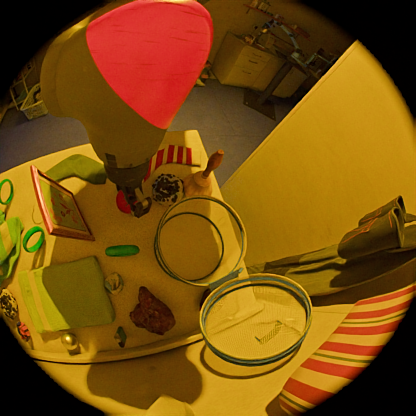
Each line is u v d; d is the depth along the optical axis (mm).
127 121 127
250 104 2214
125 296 329
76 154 384
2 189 270
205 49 92
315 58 2104
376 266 202
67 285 272
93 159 400
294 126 581
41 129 1180
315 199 576
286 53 1765
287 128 616
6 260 222
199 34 78
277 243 818
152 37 69
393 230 138
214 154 335
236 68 1899
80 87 82
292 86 2373
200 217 443
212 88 2110
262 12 1139
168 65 91
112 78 83
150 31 65
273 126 2209
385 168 292
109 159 179
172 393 145
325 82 382
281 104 2605
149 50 76
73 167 370
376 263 213
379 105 241
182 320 347
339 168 453
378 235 166
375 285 201
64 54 61
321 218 562
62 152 378
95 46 62
